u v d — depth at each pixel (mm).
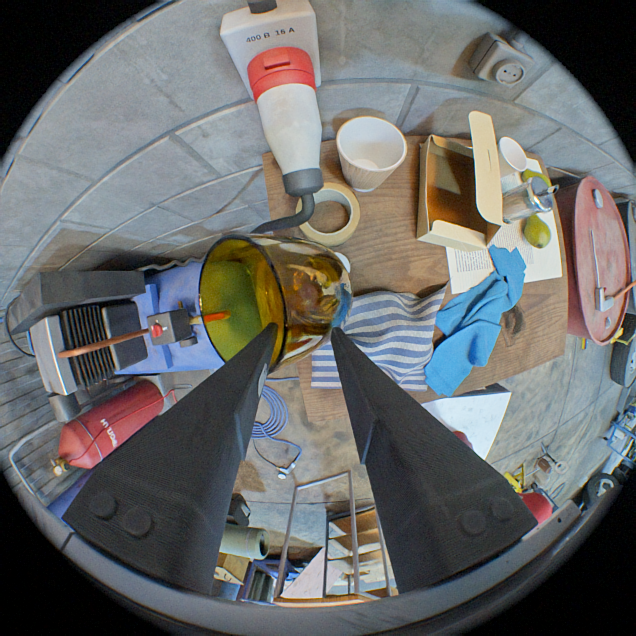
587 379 1181
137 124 180
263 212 727
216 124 253
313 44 109
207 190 468
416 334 311
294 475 1463
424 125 310
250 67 122
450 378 392
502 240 354
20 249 235
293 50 110
